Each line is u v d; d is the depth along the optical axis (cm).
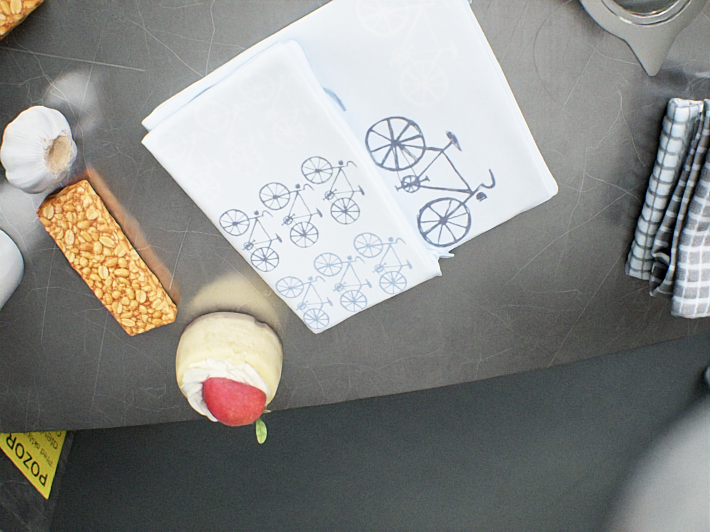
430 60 30.3
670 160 33.9
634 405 193.5
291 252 36.6
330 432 184.6
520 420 190.2
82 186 32.8
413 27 29.2
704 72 32.7
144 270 37.2
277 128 31.7
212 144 31.7
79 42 28.6
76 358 42.7
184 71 30.6
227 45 30.0
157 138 30.9
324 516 217.7
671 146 33.4
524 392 181.3
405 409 180.6
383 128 33.2
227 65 29.8
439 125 33.0
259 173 33.2
